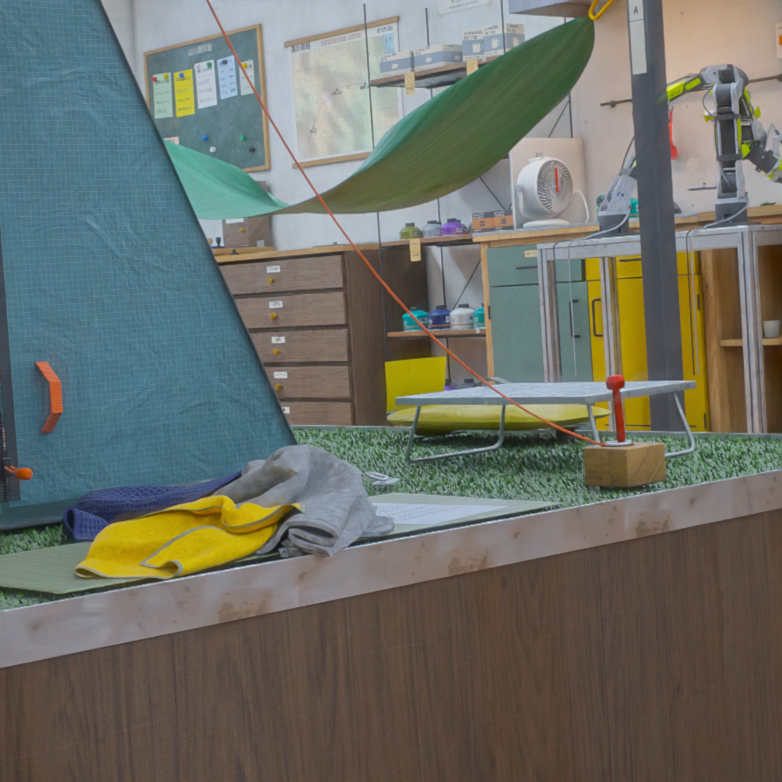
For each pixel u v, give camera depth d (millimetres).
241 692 1494
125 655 1422
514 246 6518
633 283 6121
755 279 5252
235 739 1490
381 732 1592
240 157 8611
